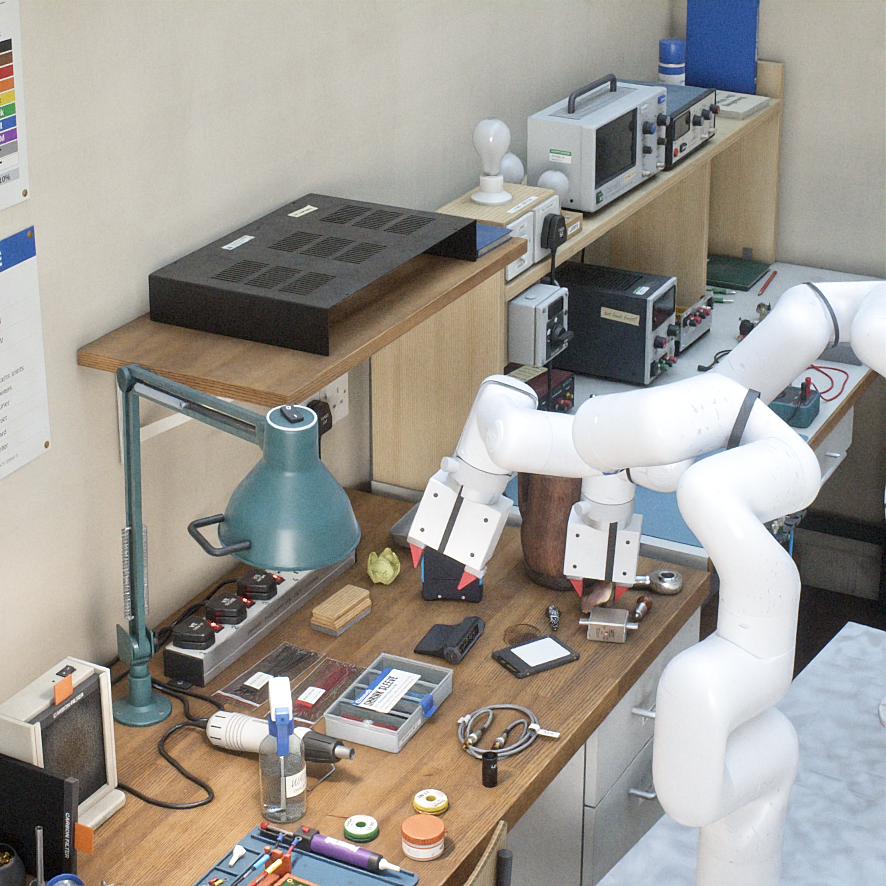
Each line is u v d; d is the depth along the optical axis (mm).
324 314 2539
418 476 3238
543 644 2759
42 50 2443
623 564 2811
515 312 3115
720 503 2064
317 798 2426
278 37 2912
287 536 2058
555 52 3773
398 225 2851
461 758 2506
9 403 2478
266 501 2068
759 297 4080
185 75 2719
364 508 3185
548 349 3134
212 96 2783
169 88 2690
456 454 2497
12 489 2508
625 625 2769
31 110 2440
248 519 2072
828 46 4127
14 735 2269
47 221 2498
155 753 2522
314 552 2066
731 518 2058
